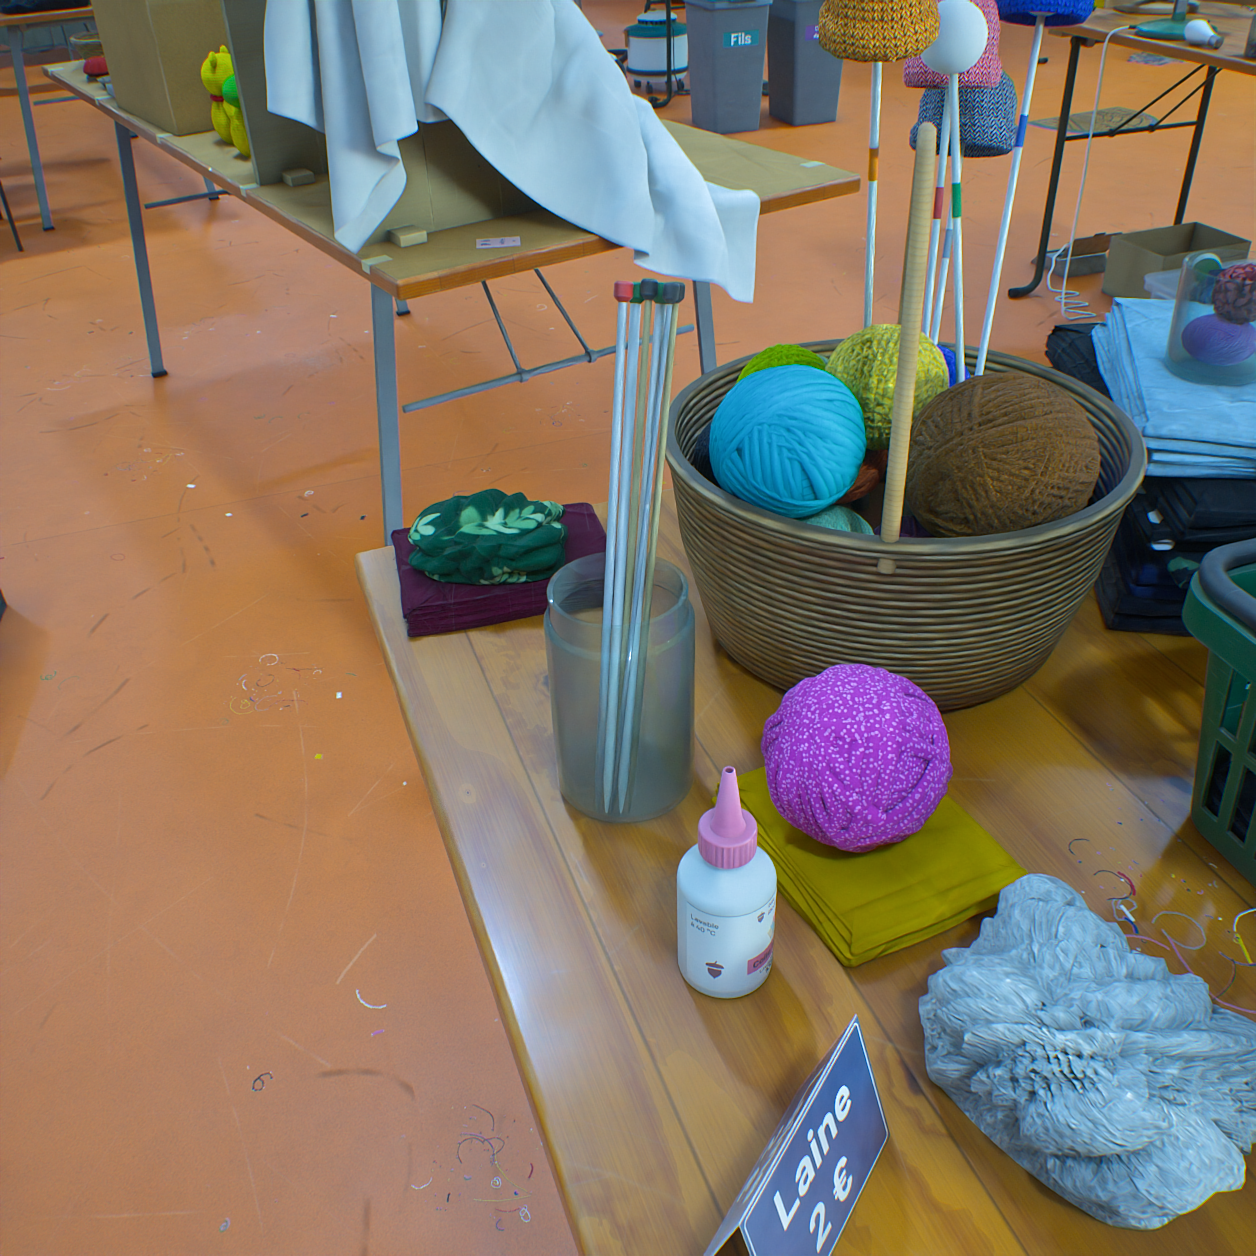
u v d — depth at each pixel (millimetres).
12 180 5141
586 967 606
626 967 605
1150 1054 504
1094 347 982
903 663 713
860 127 5393
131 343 3456
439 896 1657
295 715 2000
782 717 622
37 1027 1495
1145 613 812
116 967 1571
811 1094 463
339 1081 1419
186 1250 1254
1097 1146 465
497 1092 1401
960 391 681
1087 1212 491
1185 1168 460
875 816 594
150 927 1626
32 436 2952
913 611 682
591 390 3062
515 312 3553
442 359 3269
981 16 655
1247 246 3371
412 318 3541
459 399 3044
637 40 6025
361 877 1691
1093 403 800
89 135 5837
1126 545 847
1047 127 5268
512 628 858
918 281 614
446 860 1713
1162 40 2768
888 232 4084
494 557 856
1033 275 3680
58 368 3317
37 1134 1371
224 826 1785
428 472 2715
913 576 664
